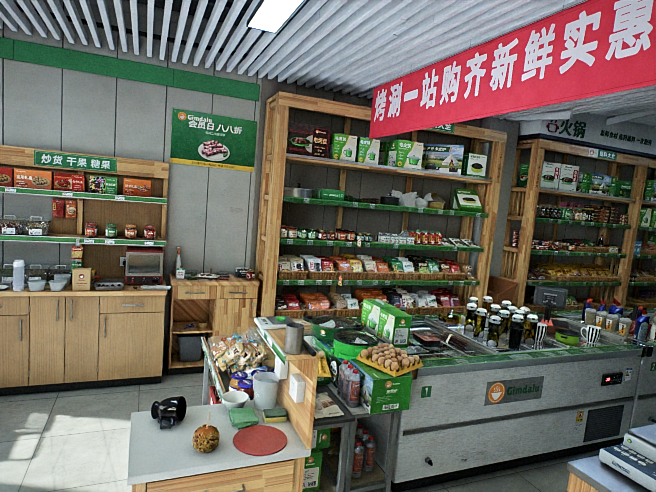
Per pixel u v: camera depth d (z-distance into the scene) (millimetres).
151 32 3268
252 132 4357
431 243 4846
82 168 3784
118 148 3930
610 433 3354
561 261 6279
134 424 1740
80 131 3801
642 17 1918
